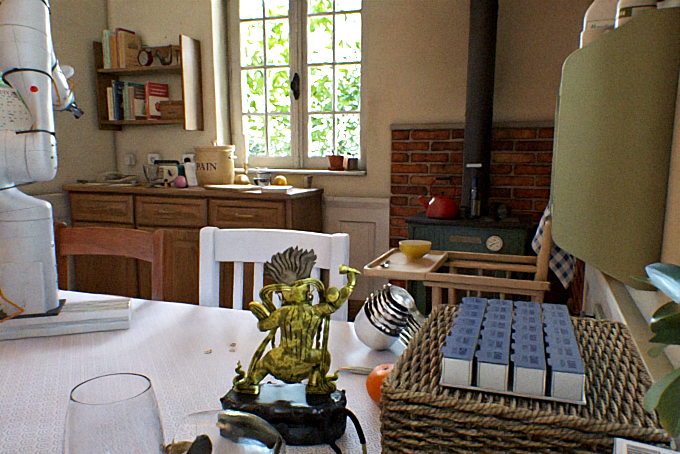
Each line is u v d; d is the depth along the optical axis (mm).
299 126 3445
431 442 497
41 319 1014
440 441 493
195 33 3442
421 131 3035
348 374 851
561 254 1599
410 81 3039
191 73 3369
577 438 451
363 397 772
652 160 869
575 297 2394
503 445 473
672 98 848
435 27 2954
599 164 896
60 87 1230
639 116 867
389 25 3034
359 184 3225
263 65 3493
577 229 921
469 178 2732
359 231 3247
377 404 752
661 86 851
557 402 492
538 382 482
